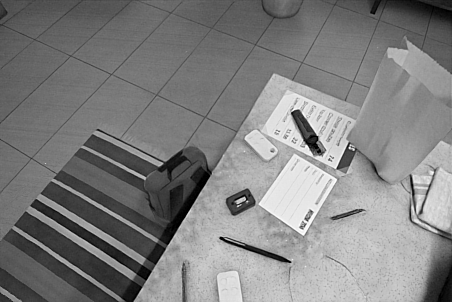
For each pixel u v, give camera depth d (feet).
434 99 1.542
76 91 5.892
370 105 1.998
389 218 2.123
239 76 6.119
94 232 4.543
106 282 4.205
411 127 1.783
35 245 4.435
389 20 7.015
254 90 5.941
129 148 5.255
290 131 2.469
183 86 5.973
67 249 4.415
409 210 2.152
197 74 6.131
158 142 5.340
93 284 4.189
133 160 5.140
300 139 2.432
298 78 6.101
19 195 4.833
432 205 2.105
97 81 6.021
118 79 6.049
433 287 1.902
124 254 4.391
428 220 2.037
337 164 2.325
